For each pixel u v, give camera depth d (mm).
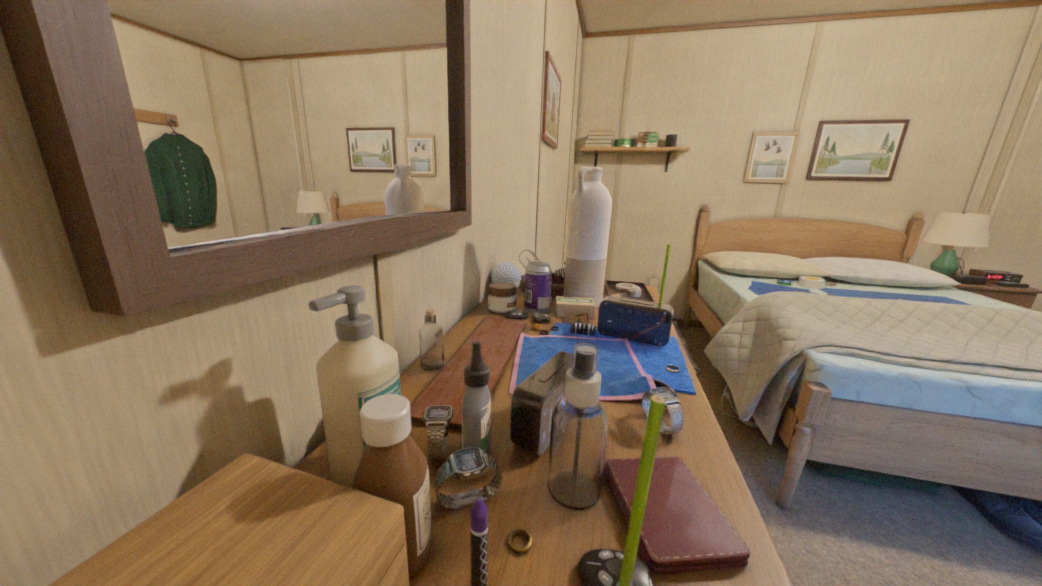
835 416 1234
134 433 261
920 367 1225
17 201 200
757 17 2460
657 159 2895
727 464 413
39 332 212
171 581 195
